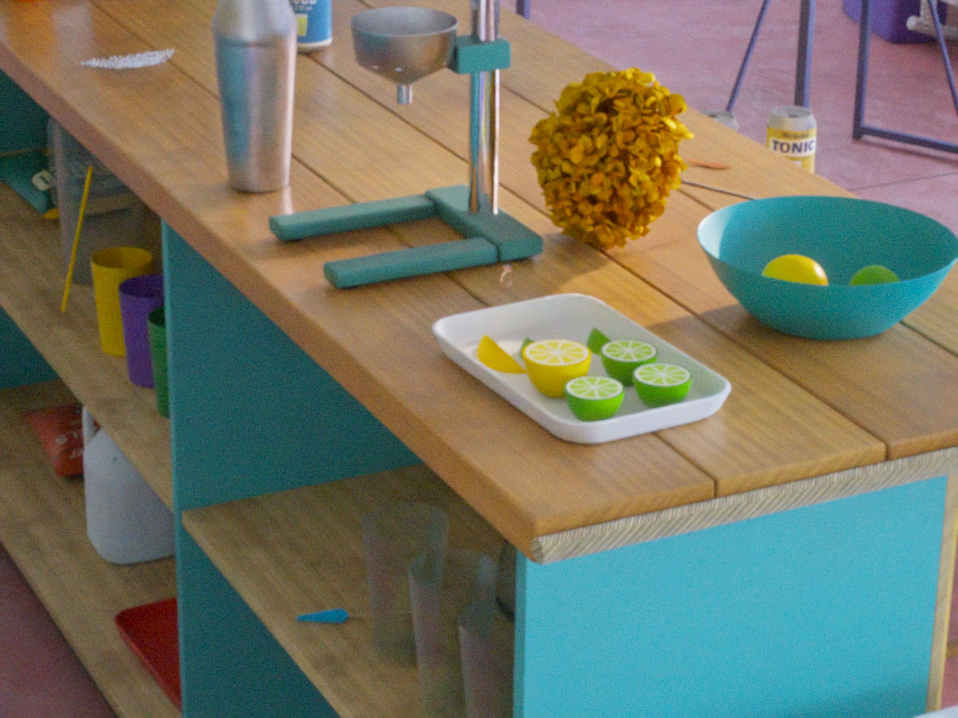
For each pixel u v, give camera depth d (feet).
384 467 9.498
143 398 10.106
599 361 7.121
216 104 9.406
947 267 7.193
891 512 6.929
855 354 7.221
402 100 7.776
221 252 8.073
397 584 8.661
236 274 7.974
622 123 7.768
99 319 10.484
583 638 6.599
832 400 6.915
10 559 12.425
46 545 11.805
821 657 7.011
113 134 9.054
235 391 9.086
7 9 10.633
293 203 8.381
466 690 8.004
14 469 12.568
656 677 6.764
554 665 6.589
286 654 9.610
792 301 7.132
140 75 9.747
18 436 12.933
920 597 7.099
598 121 7.796
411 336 7.312
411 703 7.926
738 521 6.692
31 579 11.520
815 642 6.980
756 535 6.739
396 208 8.136
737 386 6.998
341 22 10.496
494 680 8.064
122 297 10.072
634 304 7.565
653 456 6.567
